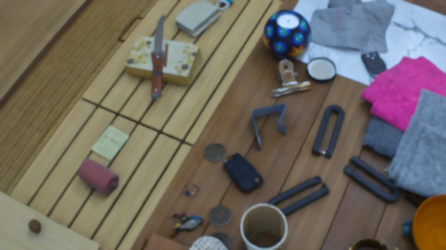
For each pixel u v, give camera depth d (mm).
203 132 894
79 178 1192
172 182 841
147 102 1310
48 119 1825
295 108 916
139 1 2154
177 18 1433
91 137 1256
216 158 862
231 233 790
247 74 962
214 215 805
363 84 941
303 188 818
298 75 957
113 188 1176
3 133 1798
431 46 991
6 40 2070
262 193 826
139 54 1344
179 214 809
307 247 772
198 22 1419
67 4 2172
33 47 2034
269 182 837
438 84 867
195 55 1335
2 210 1033
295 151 867
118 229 1118
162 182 1181
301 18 923
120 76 1372
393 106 850
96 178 1131
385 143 841
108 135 1247
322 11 1011
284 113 898
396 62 968
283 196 809
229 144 879
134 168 1206
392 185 812
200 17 1429
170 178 1187
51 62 1982
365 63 955
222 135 889
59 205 1154
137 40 1370
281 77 929
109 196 1164
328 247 771
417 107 828
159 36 1359
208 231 792
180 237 788
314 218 798
